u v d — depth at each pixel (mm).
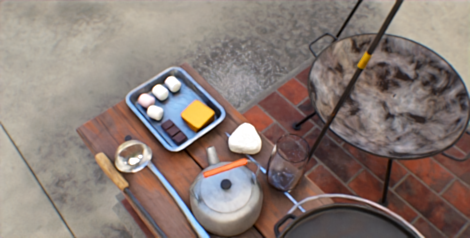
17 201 1331
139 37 1745
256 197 768
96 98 1564
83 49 1706
